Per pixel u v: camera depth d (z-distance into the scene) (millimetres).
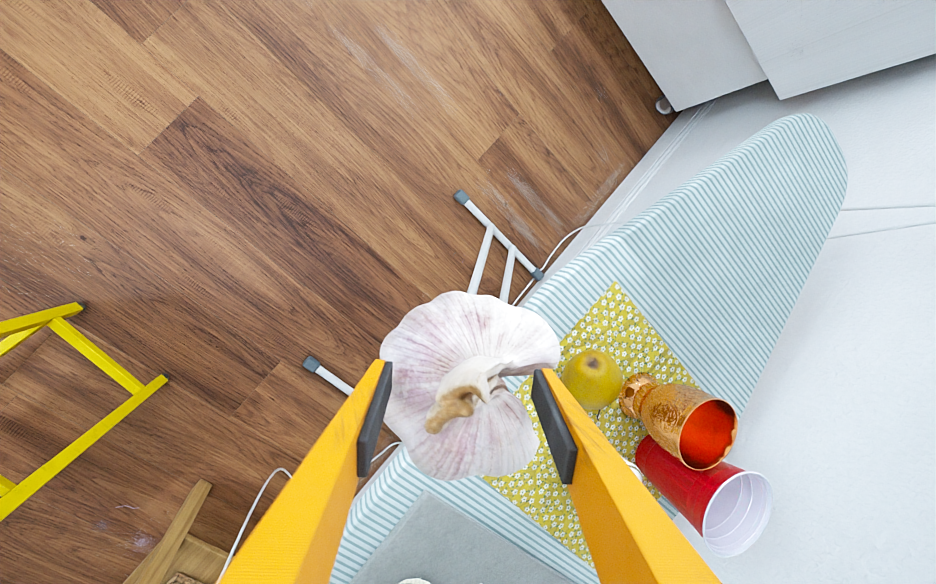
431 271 1306
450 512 416
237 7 1045
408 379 103
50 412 1045
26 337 908
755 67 1085
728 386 532
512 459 104
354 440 69
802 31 876
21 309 997
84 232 1014
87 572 1124
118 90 994
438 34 1208
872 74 918
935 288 544
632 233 450
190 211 1077
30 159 962
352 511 415
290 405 1229
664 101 1416
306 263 1185
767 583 467
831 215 546
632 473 65
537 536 470
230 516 1221
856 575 421
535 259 1416
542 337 111
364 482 1338
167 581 988
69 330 927
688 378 507
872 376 528
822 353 592
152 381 1041
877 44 806
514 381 431
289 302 1186
